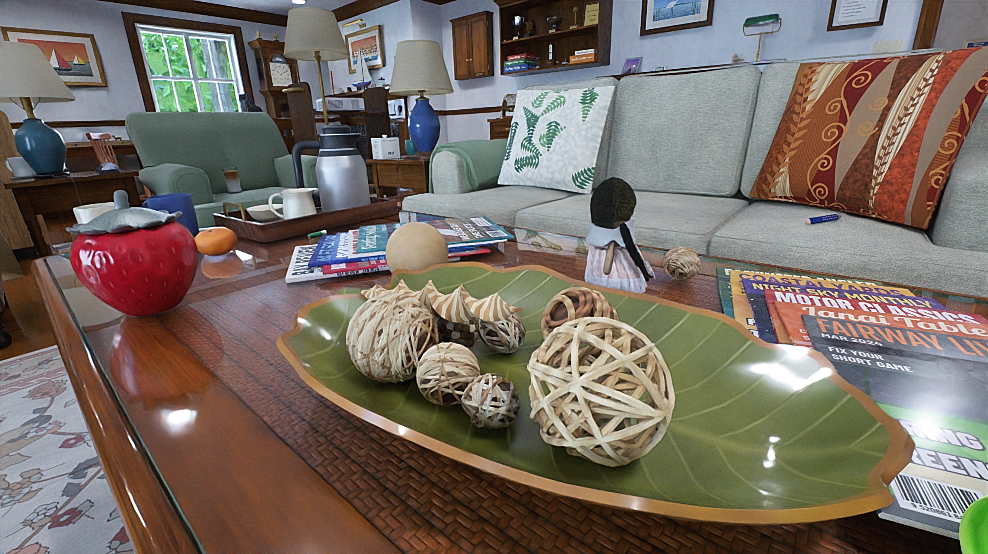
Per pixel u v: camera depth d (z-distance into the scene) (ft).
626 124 5.712
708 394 1.029
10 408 3.885
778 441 0.841
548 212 4.628
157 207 2.789
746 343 1.072
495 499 0.845
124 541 2.551
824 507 0.571
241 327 1.651
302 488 0.870
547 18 13.704
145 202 2.919
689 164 5.219
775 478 0.745
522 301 1.531
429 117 7.109
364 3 17.531
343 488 0.880
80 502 2.836
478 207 5.183
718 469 0.800
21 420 3.710
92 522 2.682
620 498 0.591
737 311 1.542
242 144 8.473
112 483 0.881
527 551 0.736
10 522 2.674
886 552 0.702
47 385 4.262
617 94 5.816
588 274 1.650
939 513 0.664
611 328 0.821
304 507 0.824
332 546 0.743
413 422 0.856
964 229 2.972
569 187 5.763
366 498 0.855
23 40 13.359
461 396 0.982
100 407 1.116
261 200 7.047
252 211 3.277
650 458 0.839
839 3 9.656
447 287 1.638
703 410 0.975
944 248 2.843
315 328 1.256
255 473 0.911
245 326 1.659
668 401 0.756
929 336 1.224
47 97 6.366
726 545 0.732
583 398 0.707
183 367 1.349
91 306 1.880
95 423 1.061
